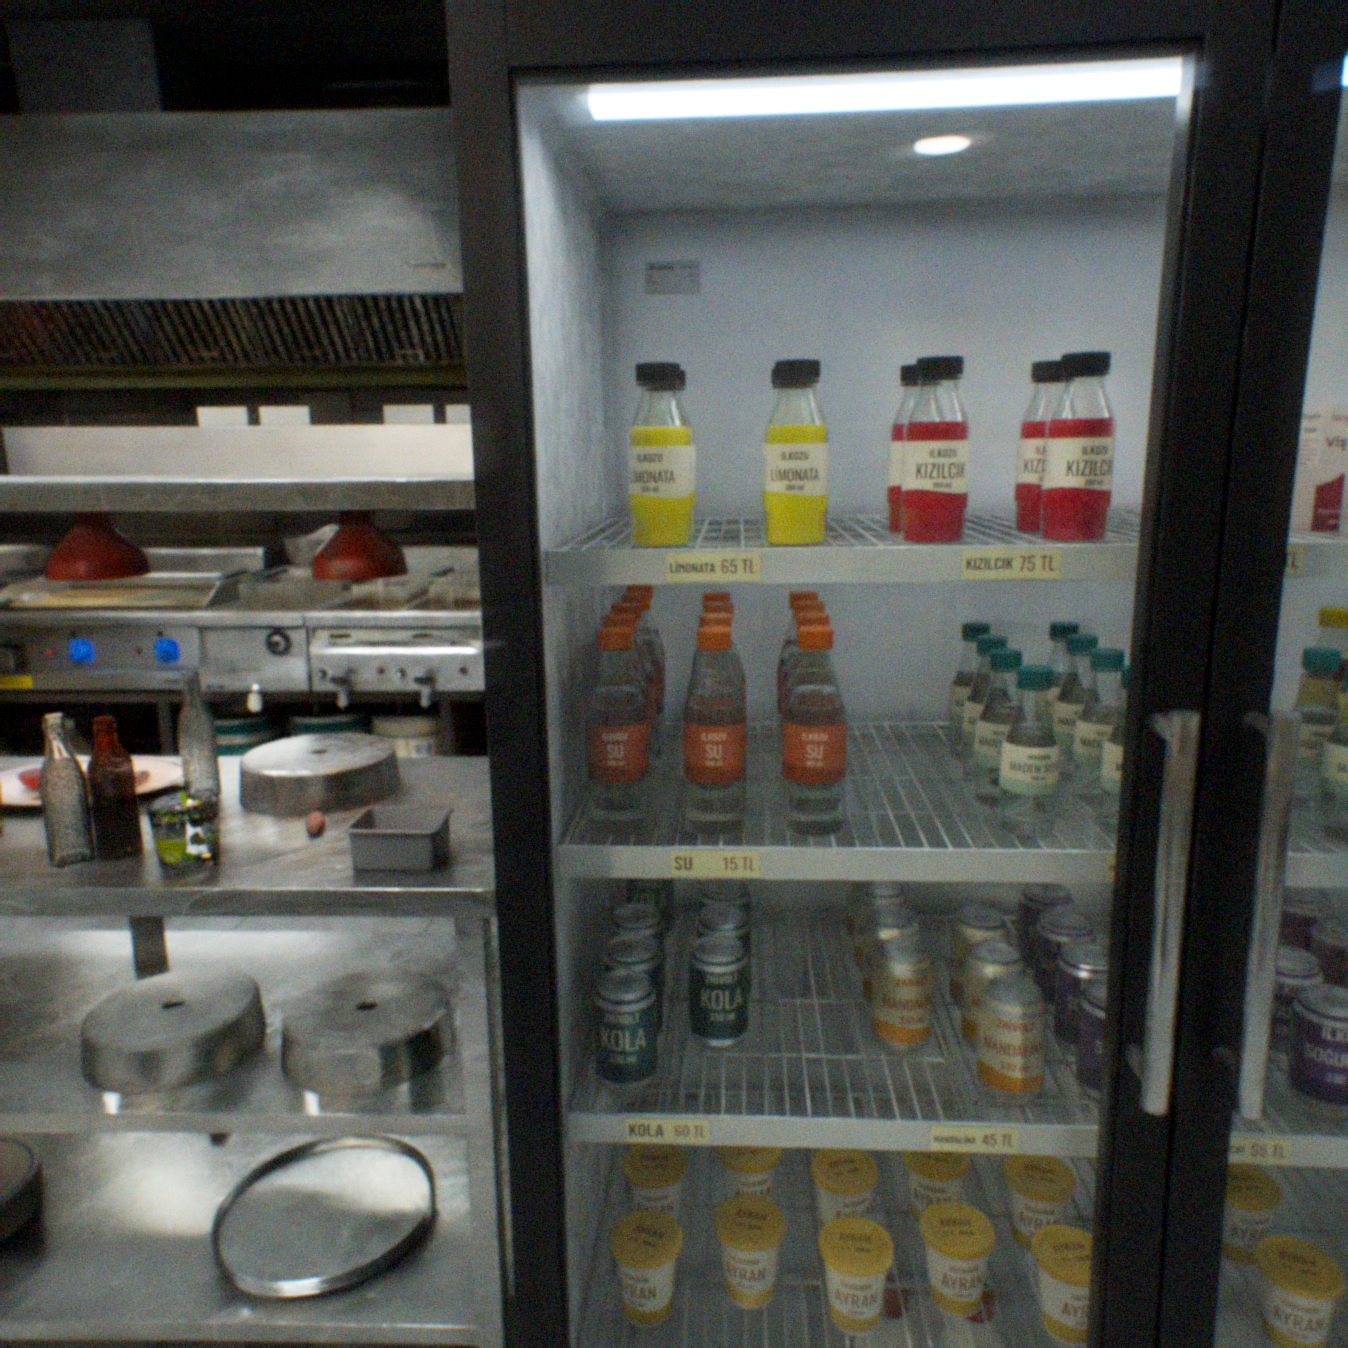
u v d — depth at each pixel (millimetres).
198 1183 1867
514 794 940
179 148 3341
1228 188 809
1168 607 875
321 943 2007
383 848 1451
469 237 846
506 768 936
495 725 928
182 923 3412
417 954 1956
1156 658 884
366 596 4038
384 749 1796
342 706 4114
